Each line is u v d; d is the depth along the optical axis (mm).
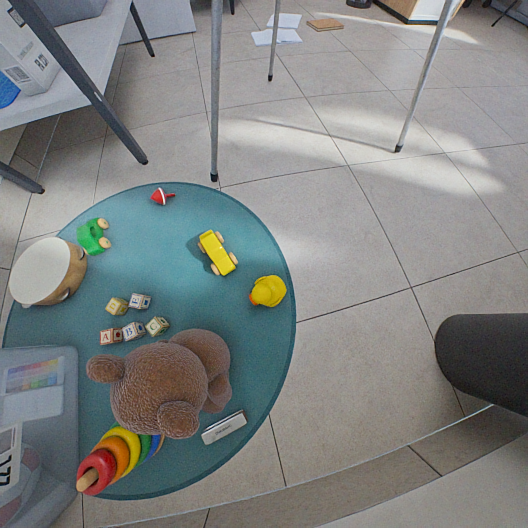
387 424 322
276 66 757
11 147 483
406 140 585
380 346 372
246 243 448
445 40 912
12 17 285
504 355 239
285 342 374
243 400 338
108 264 434
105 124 636
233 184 516
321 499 255
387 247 448
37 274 376
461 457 250
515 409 235
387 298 406
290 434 322
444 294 406
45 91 349
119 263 434
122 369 159
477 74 775
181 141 584
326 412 333
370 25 959
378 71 751
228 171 532
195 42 871
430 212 483
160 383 154
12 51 285
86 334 378
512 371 226
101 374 142
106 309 364
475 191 512
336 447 312
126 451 240
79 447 305
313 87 693
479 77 765
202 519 261
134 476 292
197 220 471
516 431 255
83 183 535
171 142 584
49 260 388
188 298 405
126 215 481
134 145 479
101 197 513
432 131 605
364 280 421
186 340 256
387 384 347
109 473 210
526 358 214
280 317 391
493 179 530
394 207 488
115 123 410
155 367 162
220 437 300
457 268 427
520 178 534
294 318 390
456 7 916
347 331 384
